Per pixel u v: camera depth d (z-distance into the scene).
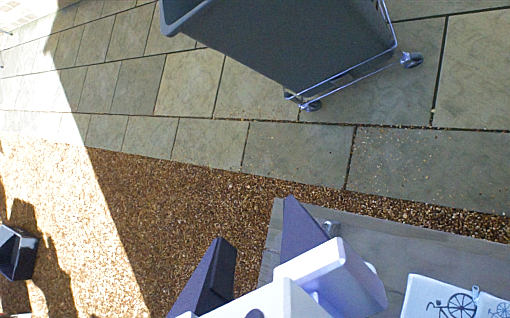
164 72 2.609
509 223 1.186
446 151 1.351
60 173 3.373
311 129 1.743
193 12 1.016
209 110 2.225
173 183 2.313
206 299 0.156
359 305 0.118
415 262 0.537
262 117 1.951
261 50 1.256
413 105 1.461
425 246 0.532
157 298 2.207
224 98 2.165
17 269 3.245
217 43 1.183
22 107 4.392
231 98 2.127
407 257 0.545
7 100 4.835
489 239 1.218
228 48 1.226
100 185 2.879
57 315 2.927
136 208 2.511
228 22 1.091
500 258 0.472
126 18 3.131
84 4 3.784
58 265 3.081
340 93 1.681
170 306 2.120
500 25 1.312
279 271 0.124
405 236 0.553
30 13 4.532
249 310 0.103
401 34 1.548
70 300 2.840
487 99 1.296
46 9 4.296
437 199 1.340
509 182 1.207
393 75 1.537
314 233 0.133
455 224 1.289
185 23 1.048
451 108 1.368
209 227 2.047
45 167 3.614
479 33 1.353
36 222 3.513
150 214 2.398
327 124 1.695
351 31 1.217
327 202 1.621
